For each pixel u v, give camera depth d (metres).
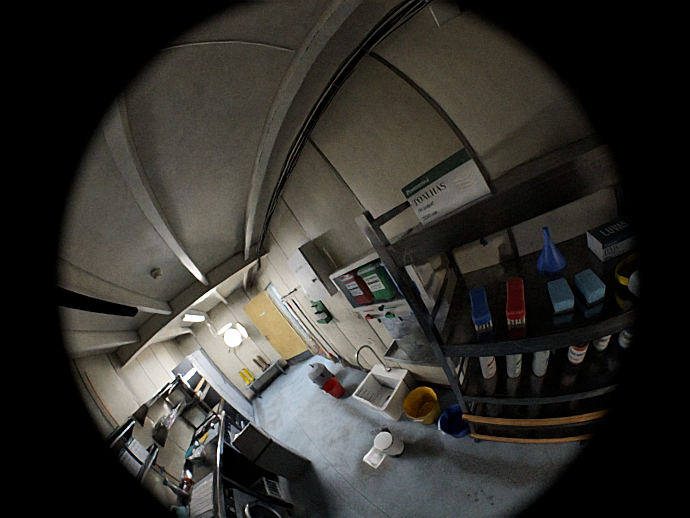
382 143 0.592
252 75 0.269
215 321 3.205
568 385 0.153
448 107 0.345
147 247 0.546
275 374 3.702
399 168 0.621
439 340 0.423
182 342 2.550
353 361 2.347
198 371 1.864
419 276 0.694
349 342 1.996
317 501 0.635
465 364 0.957
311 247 1.290
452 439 0.776
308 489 0.789
